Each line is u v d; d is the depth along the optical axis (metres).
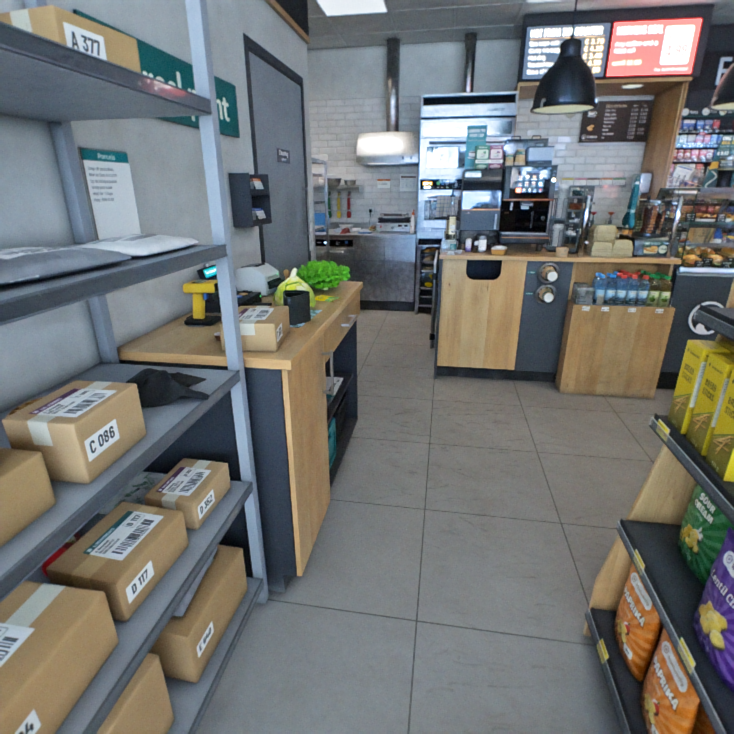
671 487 1.263
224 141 2.075
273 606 1.631
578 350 3.184
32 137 1.115
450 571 1.776
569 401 3.189
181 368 1.335
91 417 0.804
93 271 0.815
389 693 1.344
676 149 4.939
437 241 5.048
